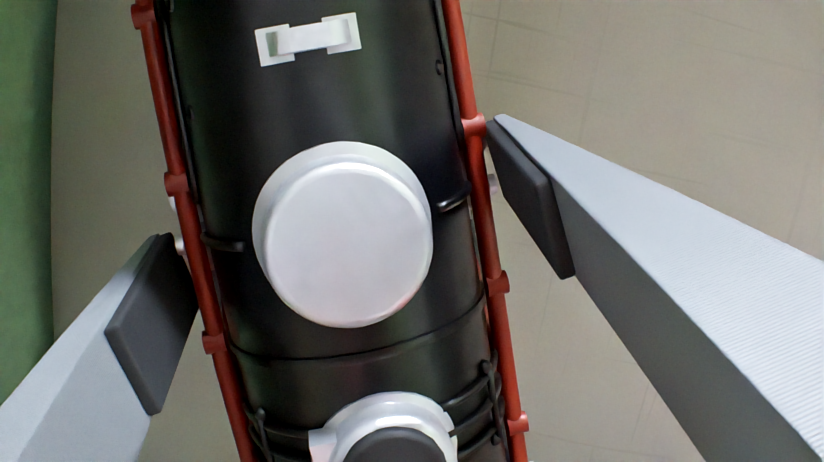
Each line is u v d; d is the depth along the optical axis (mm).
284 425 99
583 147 217
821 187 207
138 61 234
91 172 248
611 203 69
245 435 109
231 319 102
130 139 242
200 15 88
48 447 63
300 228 83
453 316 100
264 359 97
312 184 82
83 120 243
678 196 65
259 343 97
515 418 116
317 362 94
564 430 244
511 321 236
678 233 59
